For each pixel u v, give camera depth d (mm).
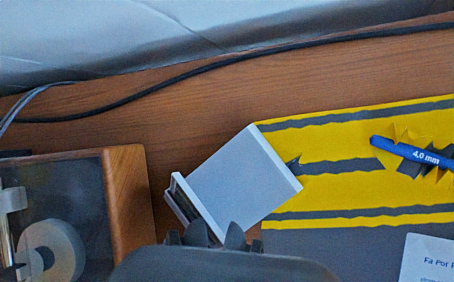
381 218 303
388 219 301
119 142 366
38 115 391
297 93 315
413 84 290
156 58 433
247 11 308
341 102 306
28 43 321
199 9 289
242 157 319
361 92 301
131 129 362
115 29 312
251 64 325
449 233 290
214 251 90
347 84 304
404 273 300
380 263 305
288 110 319
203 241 250
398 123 294
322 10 330
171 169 353
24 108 396
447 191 285
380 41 295
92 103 372
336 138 308
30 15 260
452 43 281
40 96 389
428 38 285
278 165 311
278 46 317
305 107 314
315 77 311
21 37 303
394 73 294
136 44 365
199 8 287
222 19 321
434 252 293
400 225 299
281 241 327
